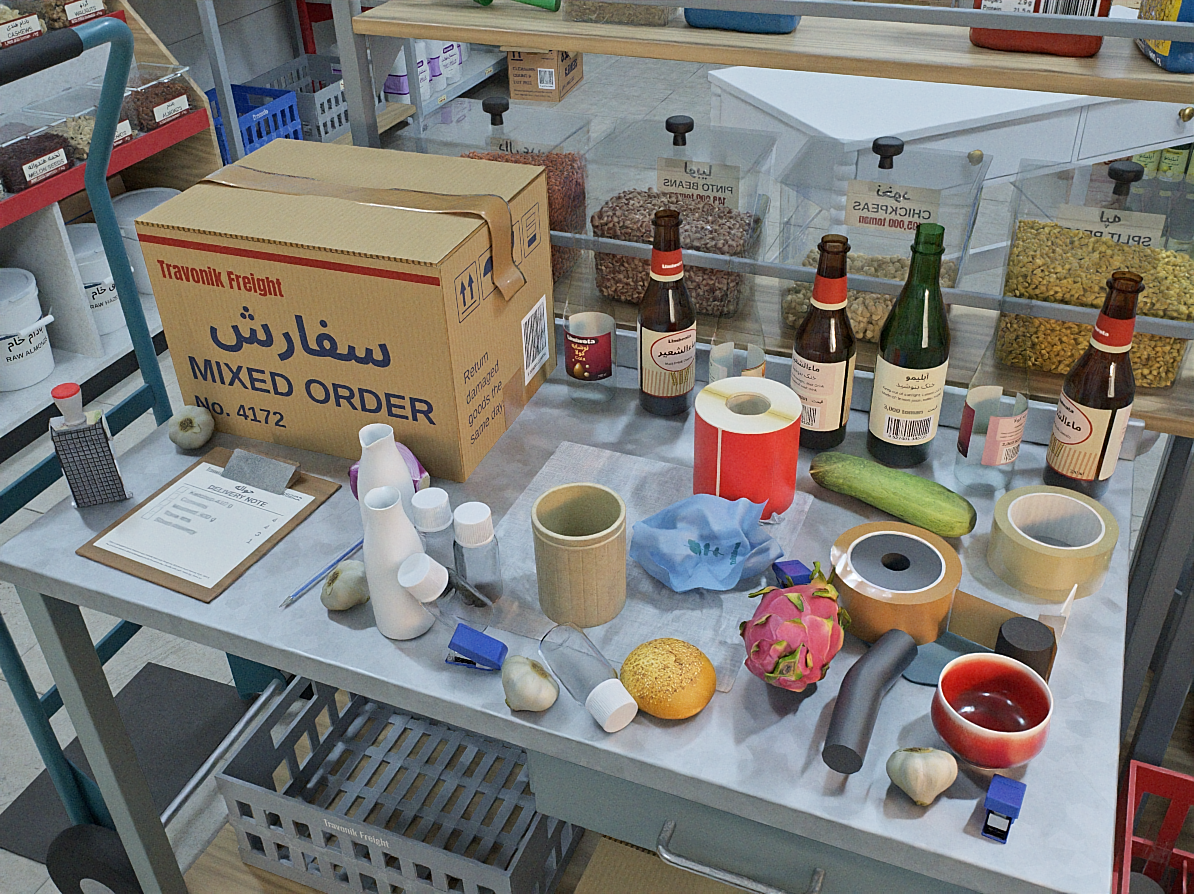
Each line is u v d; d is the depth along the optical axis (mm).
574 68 4812
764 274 1275
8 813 1776
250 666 1868
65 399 1061
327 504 1130
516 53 4631
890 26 1200
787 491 1082
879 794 819
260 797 1366
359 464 1009
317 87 4019
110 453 1109
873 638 938
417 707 930
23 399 2627
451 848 1482
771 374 1261
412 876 1331
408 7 1339
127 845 1336
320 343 1119
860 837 800
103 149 1390
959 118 2068
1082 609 971
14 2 2726
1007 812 773
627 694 868
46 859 1544
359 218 1105
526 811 1520
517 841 1481
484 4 1325
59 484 2526
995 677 866
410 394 1113
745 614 978
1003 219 3565
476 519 951
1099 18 1011
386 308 1065
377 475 995
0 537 2373
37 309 2642
